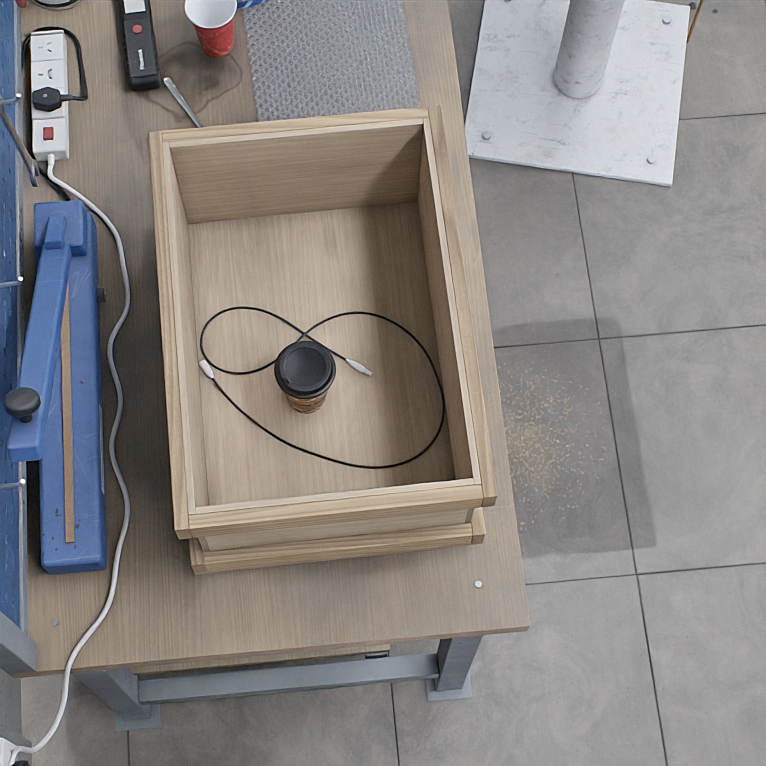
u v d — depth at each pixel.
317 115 2.323
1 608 1.875
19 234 2.181
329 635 2.035
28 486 2.106
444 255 1.938
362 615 2.045
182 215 2.108
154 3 2.394
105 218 2.249
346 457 2.079
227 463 2.075
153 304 2.207
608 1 2.905
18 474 2.050
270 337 2.142
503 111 3.232
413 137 2.039
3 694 2.553
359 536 1.993
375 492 1.824
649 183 3.184
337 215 2.212
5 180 2.135
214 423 2.095
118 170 2.286
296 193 2.154
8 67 2.232
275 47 2.366
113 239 2.244
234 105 2.328
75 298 2.142
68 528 2.017
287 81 2.344
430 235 2.069
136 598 2.051
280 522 1.824
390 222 2.209
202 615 2.043
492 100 3.241
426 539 1.992
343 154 2.061
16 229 2.182
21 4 2.130
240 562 1.991
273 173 2.090
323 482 2.066
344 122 2.007
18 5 2.133
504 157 3.192
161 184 1.971
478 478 1.831
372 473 2.071
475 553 2.077
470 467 1.851
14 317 2.115
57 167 2.287
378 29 2.379
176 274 1.925
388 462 2.077
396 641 2.054
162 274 1.925
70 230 2.133
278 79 2.345
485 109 3.233
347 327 2.149
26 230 2.249
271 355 2.132
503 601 2.053
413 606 2.050
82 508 2.031
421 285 2.173
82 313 2.134
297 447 2.080
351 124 2.006
